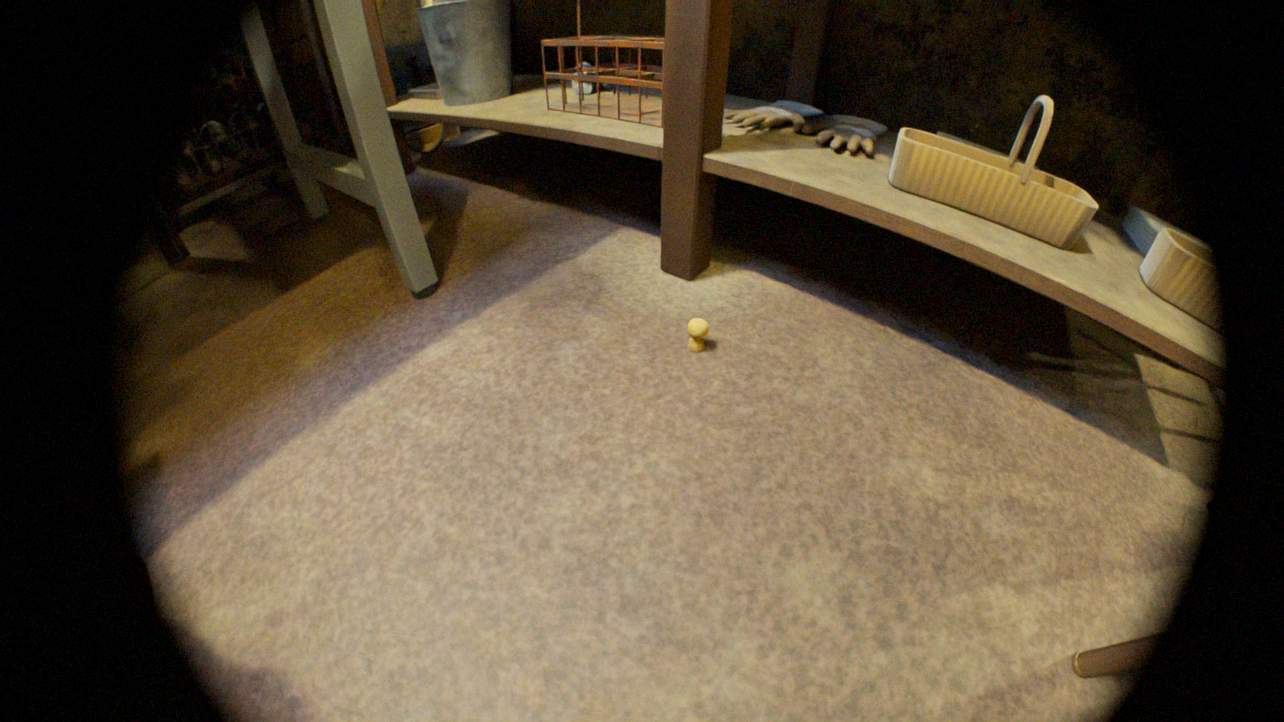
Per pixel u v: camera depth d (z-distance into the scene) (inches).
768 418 21.37
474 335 25.37
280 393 21.36
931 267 33.61
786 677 12.98
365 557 15.20
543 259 31.82
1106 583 14.23
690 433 20.61
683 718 12.05
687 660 13.45
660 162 48.89
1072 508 17.20
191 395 20.77
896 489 18.44
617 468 19.10
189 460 17.37
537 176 45.29
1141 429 20.89
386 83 39.78
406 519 16.64
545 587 15.12
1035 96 25.56
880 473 19.07
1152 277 16.04
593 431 20.53
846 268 32.34
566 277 30.02
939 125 31.82
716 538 16.83
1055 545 15.87
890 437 20.61
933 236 18.69
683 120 22.52
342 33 15.75
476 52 33.70
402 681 12.09
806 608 14.74
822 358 24.69
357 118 18.73
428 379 22.63
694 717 12.08
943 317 28.36
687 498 18.12
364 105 18.67
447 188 43.59
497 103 36.88
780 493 18.34
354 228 37.14
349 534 15.83
